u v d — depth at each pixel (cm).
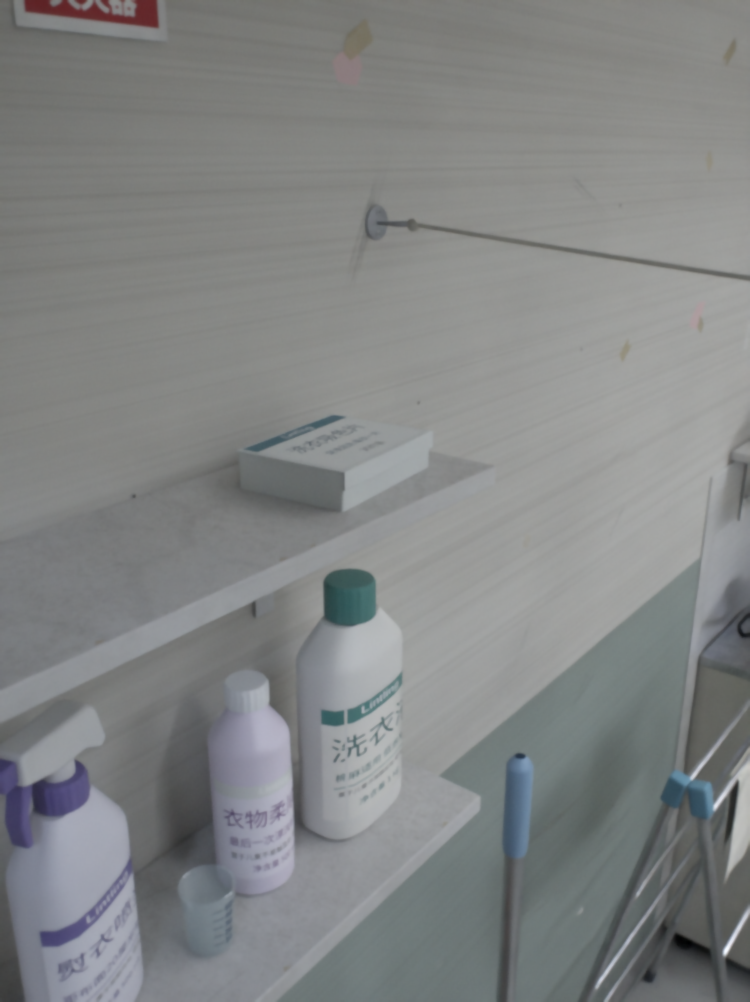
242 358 80.1
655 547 169.2
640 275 139.4
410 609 109.4
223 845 79.3
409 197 93.0
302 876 82.6
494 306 109.6
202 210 73.4
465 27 94.2
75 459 69.1
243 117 74.6
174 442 76.2
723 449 187.8
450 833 89.5
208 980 72.2
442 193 97.1
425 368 101.4
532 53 104.6
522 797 98.5
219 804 78.1
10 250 61.7
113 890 65.3
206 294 75.5
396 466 76.1
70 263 65.4
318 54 79.4
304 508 71.5
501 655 130.3
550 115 110.3
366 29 83.3
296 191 80.8
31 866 60.7
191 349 75.5
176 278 72.8
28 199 62.0
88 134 64.3
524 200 109.8
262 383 82.6
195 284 74.4
